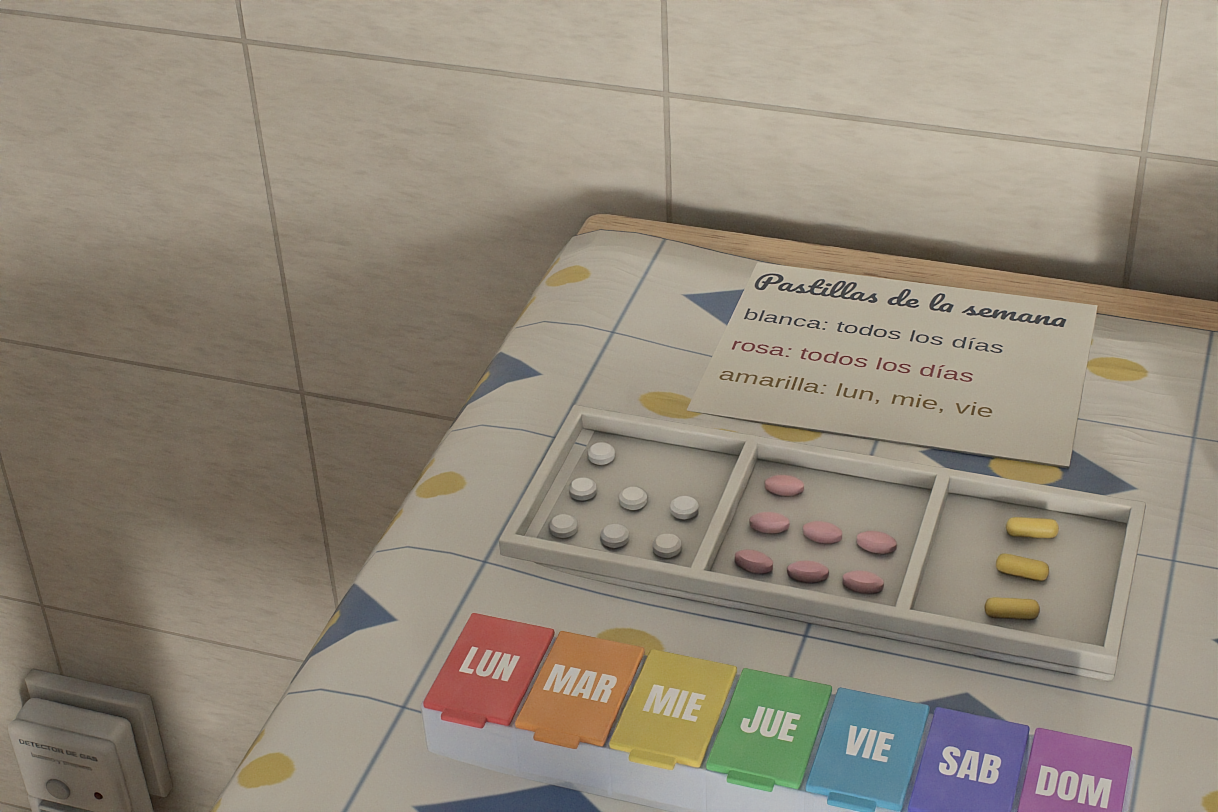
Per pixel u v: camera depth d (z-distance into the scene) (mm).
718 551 704
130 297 1043
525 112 898
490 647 640
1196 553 700
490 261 954
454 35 886
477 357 993
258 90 938
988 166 841
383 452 1052
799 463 737
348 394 1035
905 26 816
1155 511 719
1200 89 792
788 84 848
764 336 809
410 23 889
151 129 972
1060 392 773
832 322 815
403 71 906
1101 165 825
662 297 828
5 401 1121
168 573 1165
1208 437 750
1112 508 705
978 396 773
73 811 1264
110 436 1111
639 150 891
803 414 768
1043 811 579
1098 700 647
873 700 616
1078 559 694
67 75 969
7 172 1018
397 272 977
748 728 608
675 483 734
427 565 701
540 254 943
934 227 867
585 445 753
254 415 1066
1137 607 680
